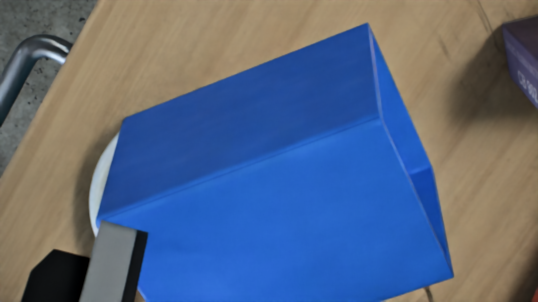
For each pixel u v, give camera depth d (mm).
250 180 153
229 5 452
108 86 463
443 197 485
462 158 478
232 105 168
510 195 485
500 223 490
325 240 158
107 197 162
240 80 175
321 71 165
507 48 455
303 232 157
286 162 151
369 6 454
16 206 481
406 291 163
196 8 452
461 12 456
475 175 481
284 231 157
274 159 151
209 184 153
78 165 475
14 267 491
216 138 162
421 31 458
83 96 464
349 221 156
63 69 460
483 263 497
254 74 174
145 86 463
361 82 156
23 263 491
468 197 485
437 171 480
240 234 158
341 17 455
